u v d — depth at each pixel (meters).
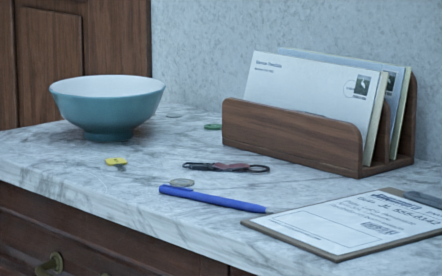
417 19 1.311
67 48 1.882
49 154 1.342
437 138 1.316
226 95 1.577
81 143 1.396
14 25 2.000
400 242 1.015
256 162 1.305
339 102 1.282
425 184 1.214
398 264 0.969
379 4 1.349
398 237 1.025
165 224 1.111
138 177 1.242
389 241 1.014
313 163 1.276
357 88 1.266
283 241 1.027
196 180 1.230
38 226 1.331
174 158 1.323
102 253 1.241
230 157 1.327
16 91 2.025
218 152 1.351
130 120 1.375
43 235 1.323
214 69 1.587
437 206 1.112
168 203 1.146
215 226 1.072
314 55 1.368
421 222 1.068
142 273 1.191
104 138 1.401
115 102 1.351
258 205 1.111
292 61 1.342
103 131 1.389
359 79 1.265
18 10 1.988
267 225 1.060
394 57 1.344
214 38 1.577
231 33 1.550
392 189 1.180
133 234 1.179
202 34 1.595
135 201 1.153
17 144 1.391
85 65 1.863
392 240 1.017
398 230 1.045
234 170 1.264
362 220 1.074
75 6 1.858
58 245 1.300
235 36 1.545
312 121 1.267
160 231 1.119
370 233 1.036
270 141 1.322
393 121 1.272
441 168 1.189
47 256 1.314
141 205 1.140
